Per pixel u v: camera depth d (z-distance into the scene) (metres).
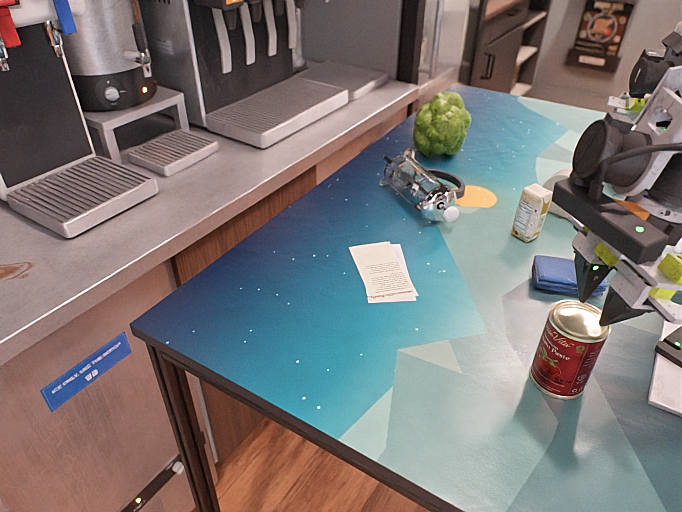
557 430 0.666
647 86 0.950
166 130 1.393
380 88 1.667
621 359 0.762
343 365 0.746
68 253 0.961
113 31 1.137
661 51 1.030
